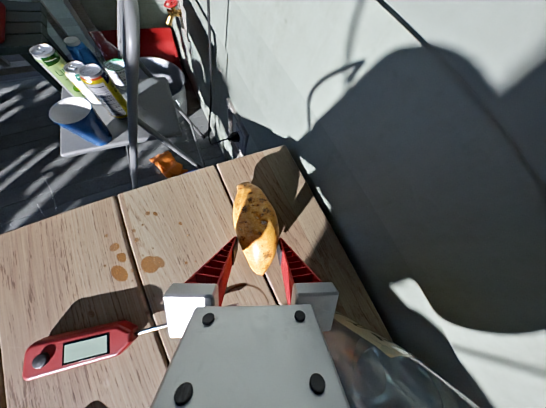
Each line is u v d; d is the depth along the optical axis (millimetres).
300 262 143
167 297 87
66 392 116
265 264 168
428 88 107
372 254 215
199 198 204
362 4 119
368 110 148
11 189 680
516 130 75
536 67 63
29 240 142
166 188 197
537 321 92
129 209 178
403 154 137
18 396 108
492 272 108
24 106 811
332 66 162
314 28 161
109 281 152
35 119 808
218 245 192
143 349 142
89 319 138
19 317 123
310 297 98
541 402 100
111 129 487
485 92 80
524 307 97
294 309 87
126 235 171
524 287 94
